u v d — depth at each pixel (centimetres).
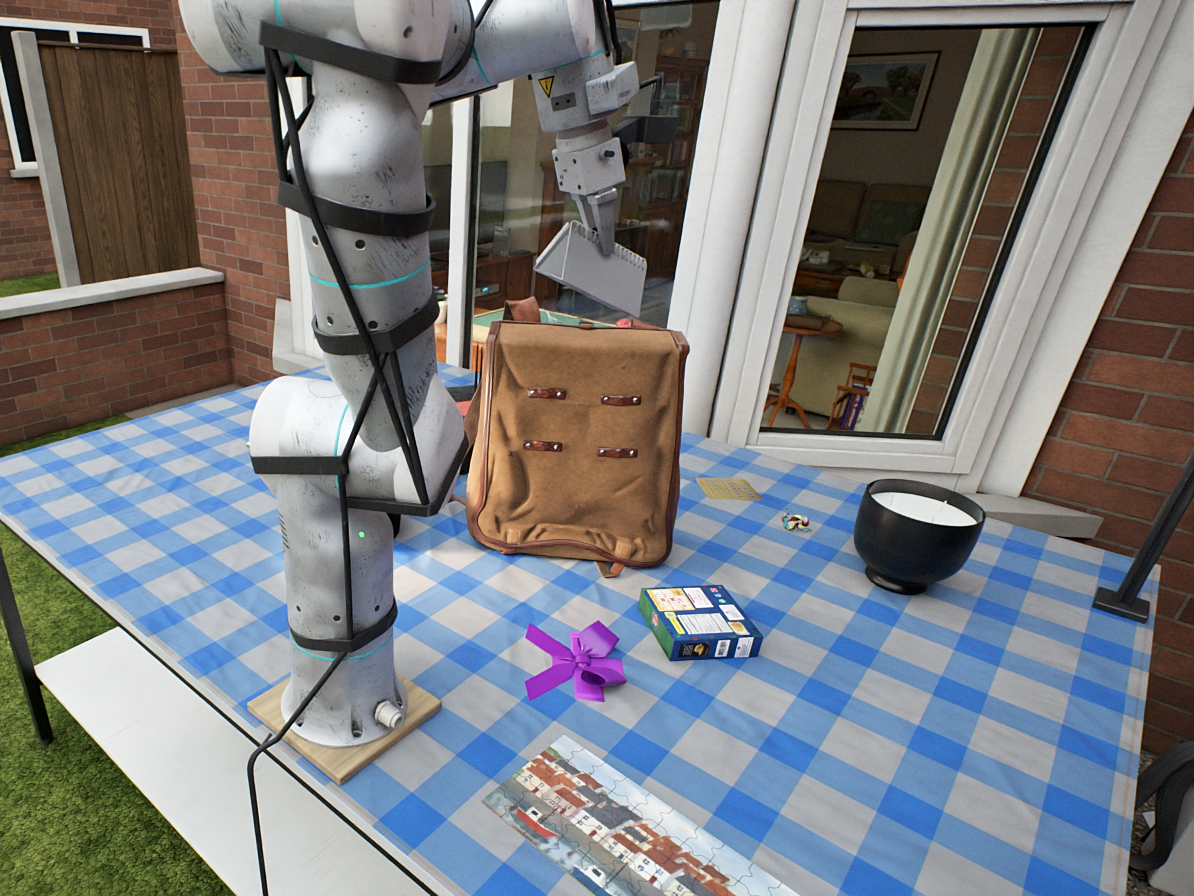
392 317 62.6
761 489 153.7
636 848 78.6
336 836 143.5
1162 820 155.9
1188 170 157.0
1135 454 176.5
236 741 165.0
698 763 89.2
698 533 137.7
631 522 123.5
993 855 78.4
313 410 74.6
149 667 186.5
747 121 162.2
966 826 81.5
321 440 73.7
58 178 472.1
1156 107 155.8
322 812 148.4
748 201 170.0
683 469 162.0
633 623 113.6
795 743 92.1
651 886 74.7
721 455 168.7
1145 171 159.6
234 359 437.6
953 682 102.0
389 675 91.1
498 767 88.6
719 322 182.2
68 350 370.3
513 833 80.5
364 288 60.5
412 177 57.0
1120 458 178.5
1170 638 183.1
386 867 137.7
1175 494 108.4
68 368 373.2
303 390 76.4
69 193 484.1
